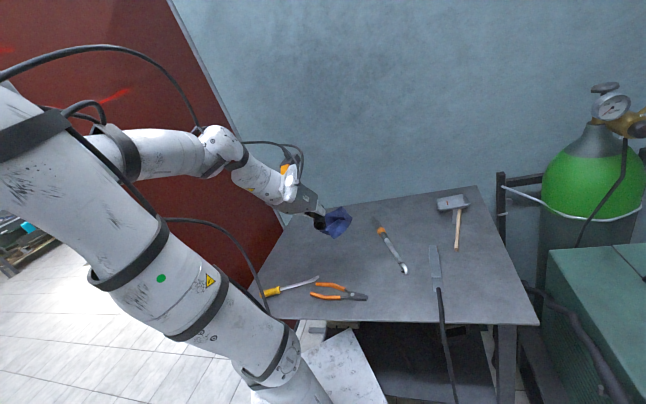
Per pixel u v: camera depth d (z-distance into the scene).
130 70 0.707
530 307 0.546
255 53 0.937
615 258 0.642
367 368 0.645
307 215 0.733
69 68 0.581
